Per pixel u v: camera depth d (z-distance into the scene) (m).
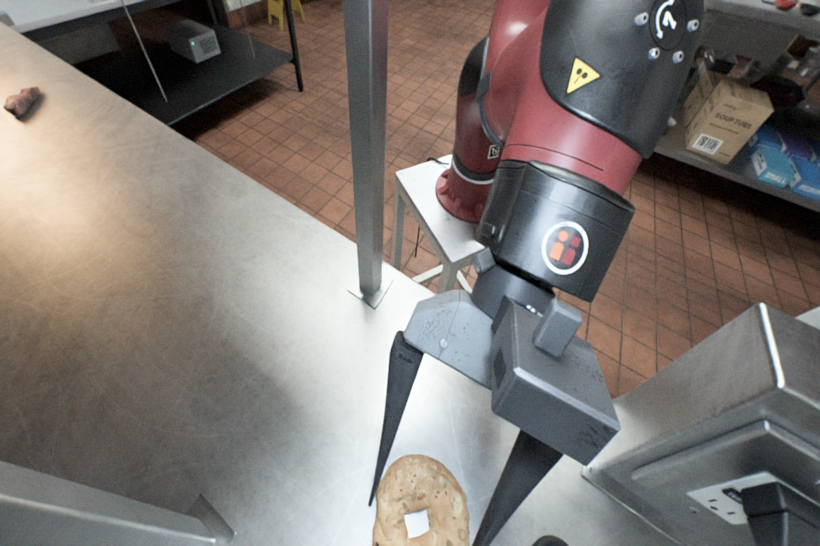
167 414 0.321
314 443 0.314
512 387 0.115
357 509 0.286
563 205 0.157
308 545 0.269
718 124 1.849
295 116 2.413
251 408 0.330
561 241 0.157
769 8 1.467
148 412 0.321
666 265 1.750
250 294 0.409
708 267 1.762
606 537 0.285
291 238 0.470
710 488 0.232
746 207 2.105
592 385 0.118
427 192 0.869
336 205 1.864
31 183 0.503
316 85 2.729
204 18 3.481
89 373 0.340
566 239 0.156
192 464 0.298
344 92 2.687
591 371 0.125
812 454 0.178
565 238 0.157
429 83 2.892
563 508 0.296
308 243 0.466
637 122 0.165
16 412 0.314
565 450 0.117
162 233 0.460
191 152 0.575
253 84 2.668
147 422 0.316
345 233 1.737
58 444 0.300
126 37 3.059
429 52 3.323
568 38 0.175
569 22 0.176
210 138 2.176
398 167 2.119
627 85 0.161
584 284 0.161
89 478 0.286
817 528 0.182
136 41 3.020
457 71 3.086
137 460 0.297
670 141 2.041
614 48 0.161
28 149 0.551
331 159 2.123
